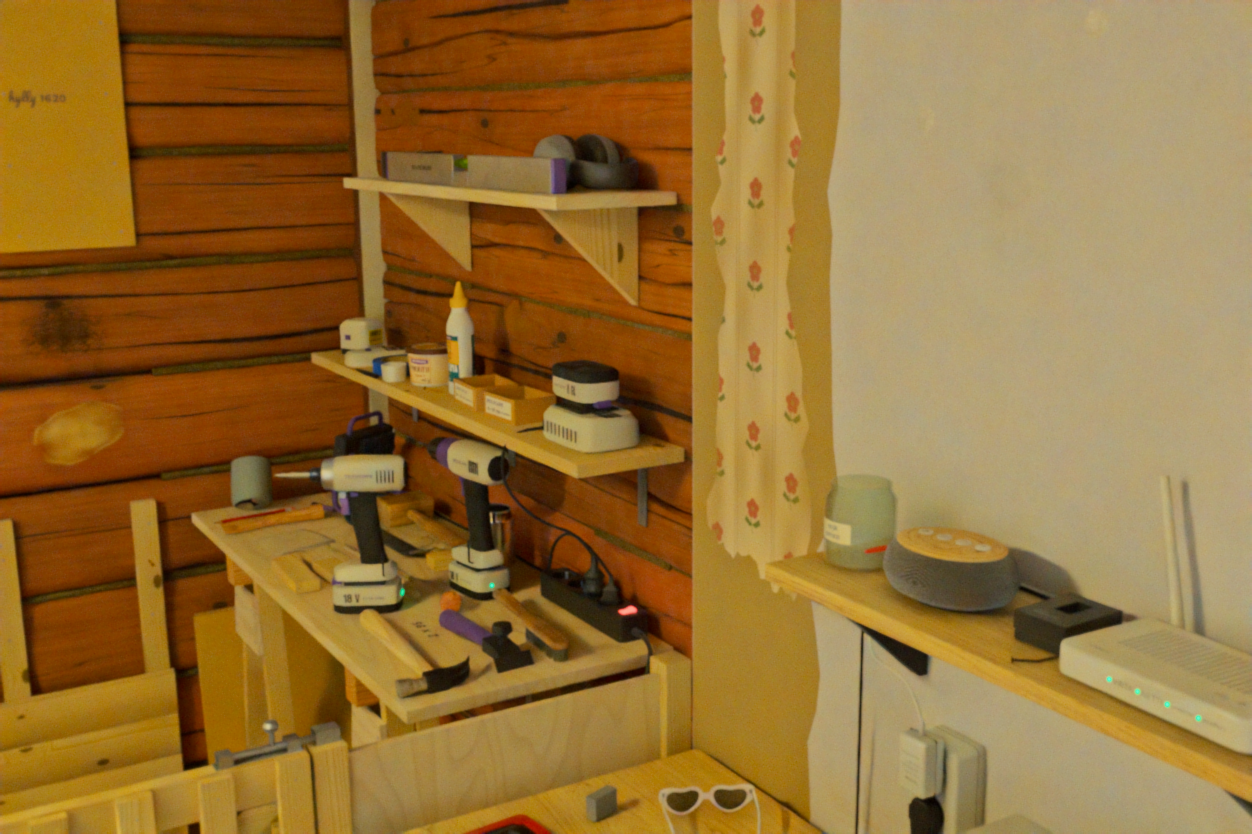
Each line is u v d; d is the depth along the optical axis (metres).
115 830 1.664
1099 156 1.317
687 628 2.155
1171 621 1.273
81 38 2.698
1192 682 1.128
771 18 1.717
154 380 2.910
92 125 2.736
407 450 3.070
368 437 2.927
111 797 1.655
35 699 2.857
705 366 1.935
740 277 1.838
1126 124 1.287
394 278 3.017
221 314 2.945
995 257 1.446
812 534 1.770
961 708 1.571
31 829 1.598
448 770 1.893
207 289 2.922
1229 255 1.211
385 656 2.128
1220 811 1.287
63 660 2.904
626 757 2.046
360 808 1.833
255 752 1.746
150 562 2.918
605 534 2.357
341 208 3.040
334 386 3.104
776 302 1.777
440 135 2.718
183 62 2.816
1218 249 1.219
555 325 2.402
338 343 3.097
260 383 3.016
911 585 1.382
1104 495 1.360
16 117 2.663
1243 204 1.193
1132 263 1.299
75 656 2.915
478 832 1.776
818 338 1.713
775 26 1.712
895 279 1.581
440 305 2.814
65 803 1.640
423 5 2.713
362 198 3.018
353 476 2.265
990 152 1.435
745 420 1.867
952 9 1.457
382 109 2.954
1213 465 1.250
